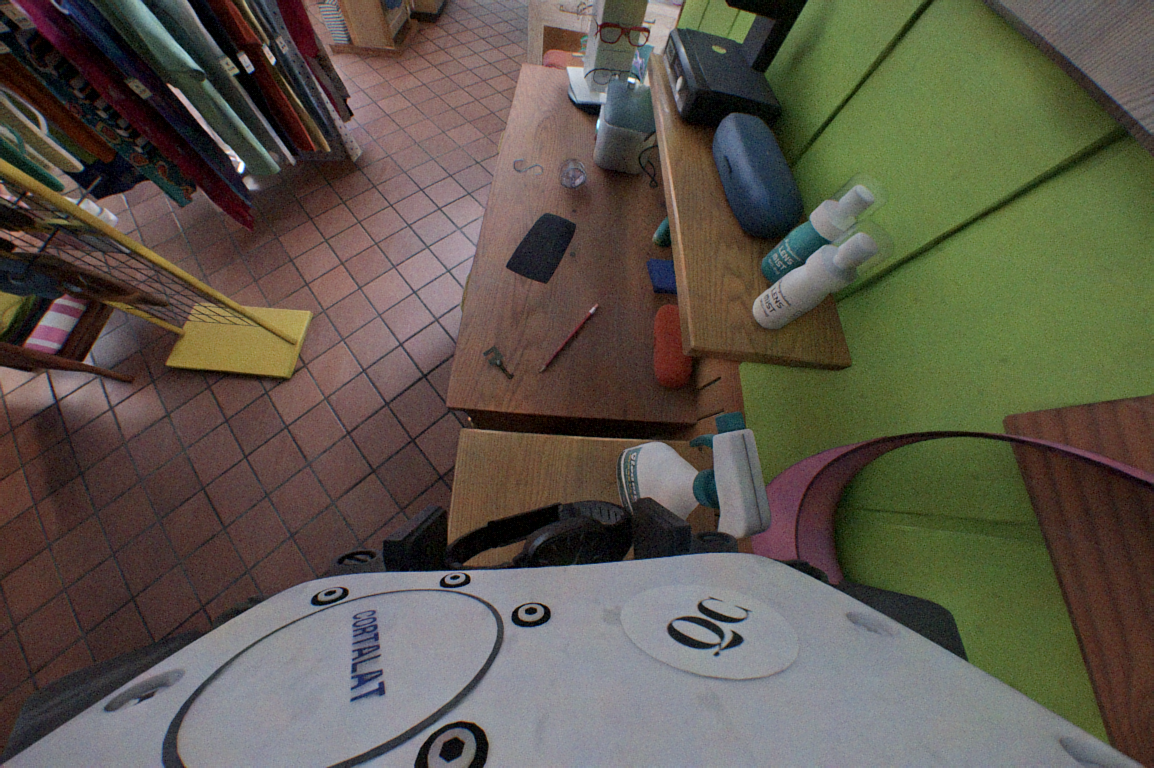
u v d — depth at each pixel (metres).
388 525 1.137
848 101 0.279
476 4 2.599
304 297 1.393
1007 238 0.162
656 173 0.754
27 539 0.896
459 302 1.497
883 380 0.236
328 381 1.283
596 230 0.658
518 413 0.510
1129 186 0.117
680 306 0.267
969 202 0.181
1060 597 0.128
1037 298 0.148
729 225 0.294
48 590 0.861
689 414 0.548
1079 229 0.133
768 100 0.322
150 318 1.076
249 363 1.225
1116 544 0.106
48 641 0.815
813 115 0.316
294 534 1.071
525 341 0.551
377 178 1.696
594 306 0.586
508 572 0.054
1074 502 0.120
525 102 0.789
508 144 0.719
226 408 1.176
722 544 0.077
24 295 0.628
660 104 0.354
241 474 1.106
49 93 0.777
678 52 0.341
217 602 0.951
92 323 1.002
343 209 1.592
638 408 0.538
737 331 0.252
